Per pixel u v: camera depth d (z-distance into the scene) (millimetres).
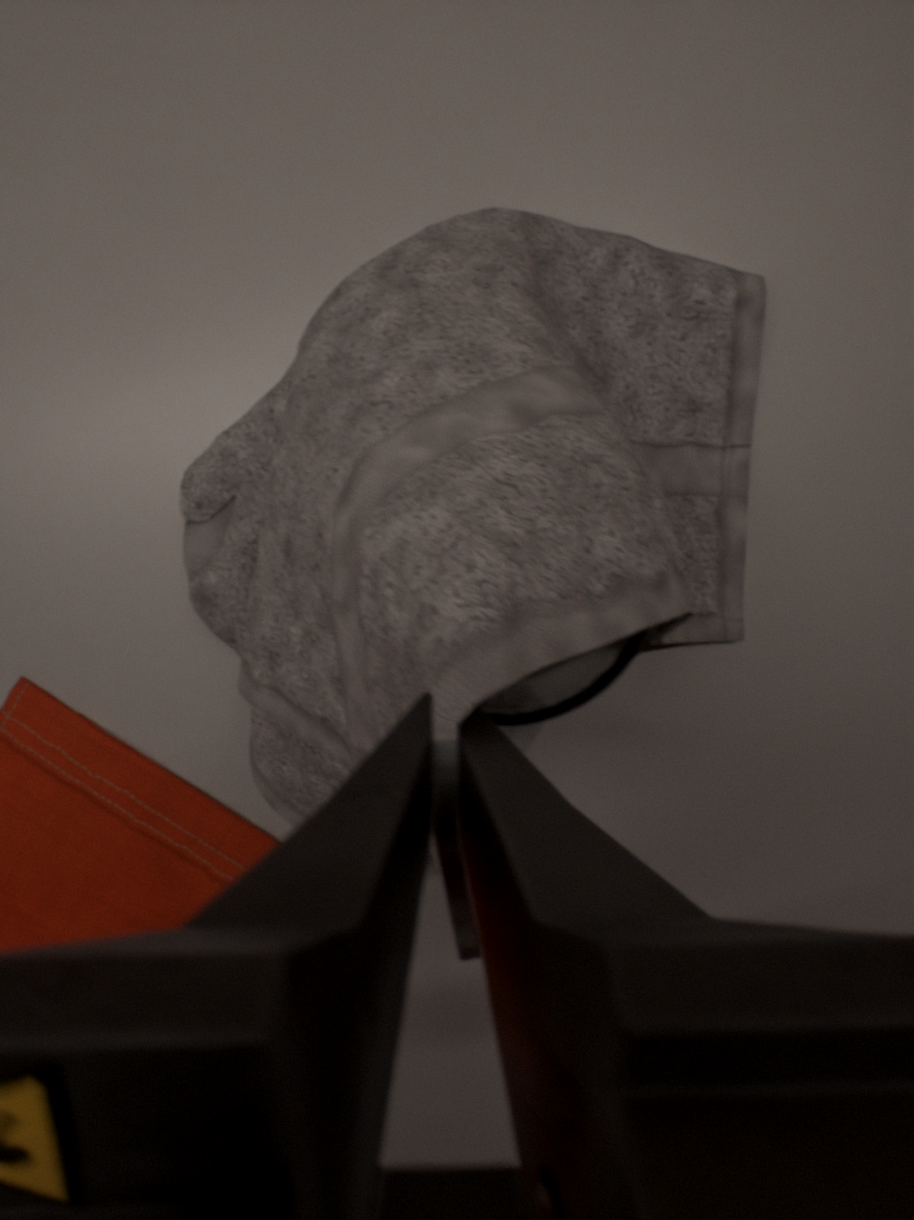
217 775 275
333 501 164
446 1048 292
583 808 280
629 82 247
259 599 207
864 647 274
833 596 271
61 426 258
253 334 255
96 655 269
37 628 267
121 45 242
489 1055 293
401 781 95
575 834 84
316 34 243
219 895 74
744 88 248
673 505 259
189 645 269
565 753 277
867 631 273
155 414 258
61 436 258
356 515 152
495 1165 54
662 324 245
